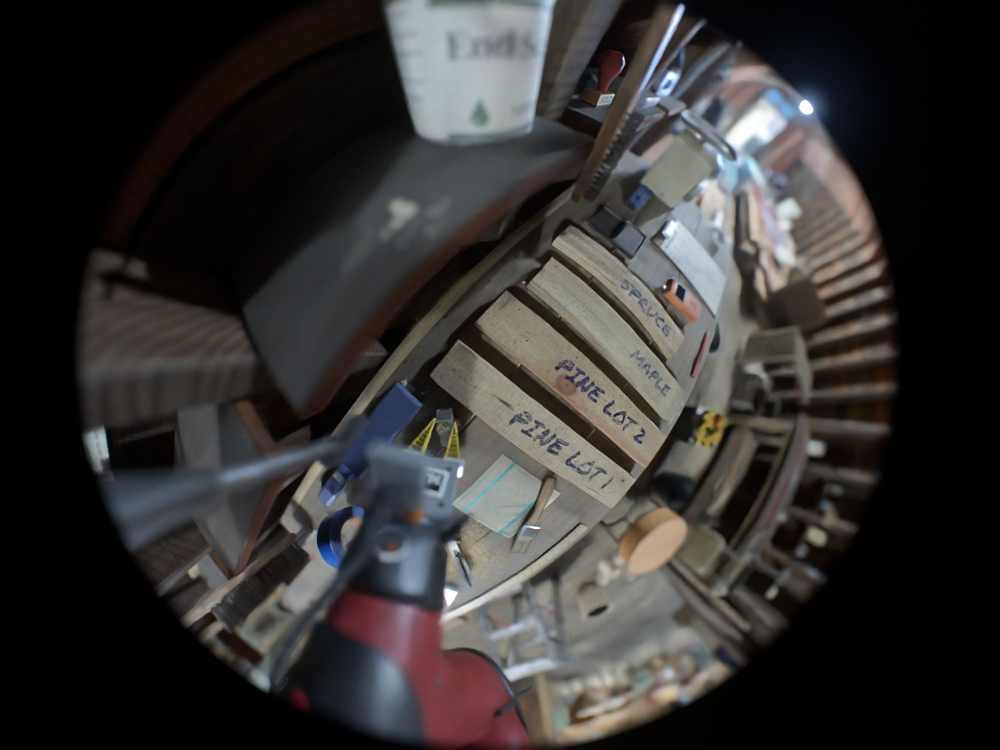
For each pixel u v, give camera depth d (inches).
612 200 15.35
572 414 13.36
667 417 12.48
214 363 2.24
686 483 37.52
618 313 14.10
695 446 44.50
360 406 13.23
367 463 3.31
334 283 3.56
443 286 30.56
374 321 3.74
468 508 12.56
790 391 32.41
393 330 25.30
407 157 3.97
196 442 3.02
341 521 9.63
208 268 2.96
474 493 12.71
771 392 42.15
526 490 12.76
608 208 15.20
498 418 12.47
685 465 43.90
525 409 12.53
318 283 3.56
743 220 46.28
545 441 12.33
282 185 3.59
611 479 12.01
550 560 12.02
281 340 3.43
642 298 13.36
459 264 26.58
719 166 8.00
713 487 34.85
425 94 2.39
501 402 12.57
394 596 2.08
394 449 3.71
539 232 14.70
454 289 14.07
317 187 3.91
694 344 13.95
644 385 12.71
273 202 3.77
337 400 24.72
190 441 3.00
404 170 3.90
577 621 36.55
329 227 3.72
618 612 36.43
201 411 3.17
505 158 3.95
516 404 12.56
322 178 3.96
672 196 13.97
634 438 12.31
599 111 4.56
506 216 12.07
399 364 13.49
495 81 2.09
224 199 2.18
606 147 4.50
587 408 12.55
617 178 15.81
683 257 14.65
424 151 3.99
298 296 3.54
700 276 14.50
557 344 12.94
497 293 14.13
